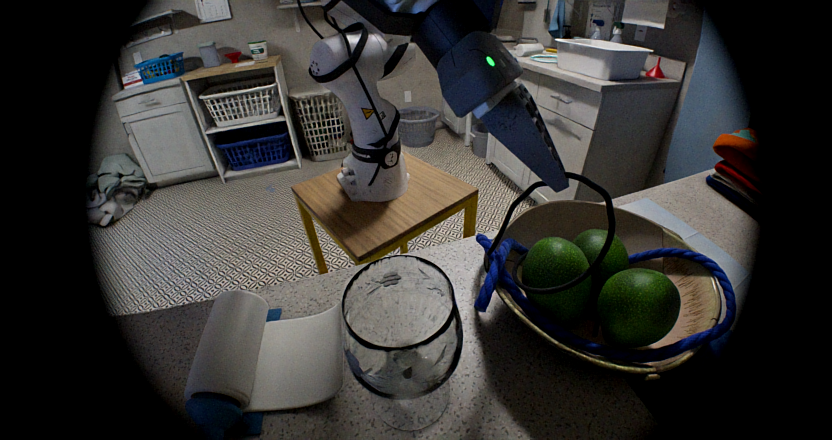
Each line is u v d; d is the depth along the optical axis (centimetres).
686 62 134.0
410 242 175.1
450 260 39.1
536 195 189.8
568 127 151.4
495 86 15.5
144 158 214.9
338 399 24.8
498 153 226.2
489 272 26.3
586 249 29.3
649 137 153.2
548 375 26.1
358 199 74.8
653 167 167.4
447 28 18.5
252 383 23.3
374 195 74.1
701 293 26.2
